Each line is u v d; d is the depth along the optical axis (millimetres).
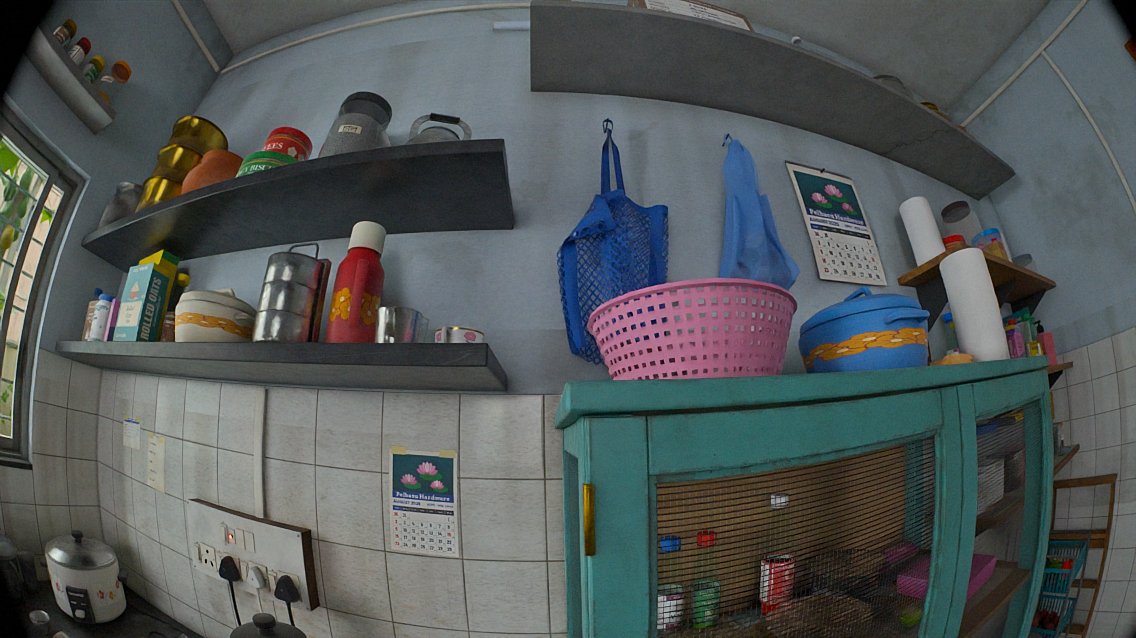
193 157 578
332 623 516
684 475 258
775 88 811
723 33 668
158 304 493
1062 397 725
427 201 639
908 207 802
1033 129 702
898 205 926
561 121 851
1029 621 210
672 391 263
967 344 444
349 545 568
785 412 270
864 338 426
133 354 382
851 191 894
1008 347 611
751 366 386
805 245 827
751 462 259
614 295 677
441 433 643
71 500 309
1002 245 726
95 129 340
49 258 294
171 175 528
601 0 1047
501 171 577
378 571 562
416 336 521
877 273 824
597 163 824
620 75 824
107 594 237
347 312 545
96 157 395
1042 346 683
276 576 490
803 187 868
